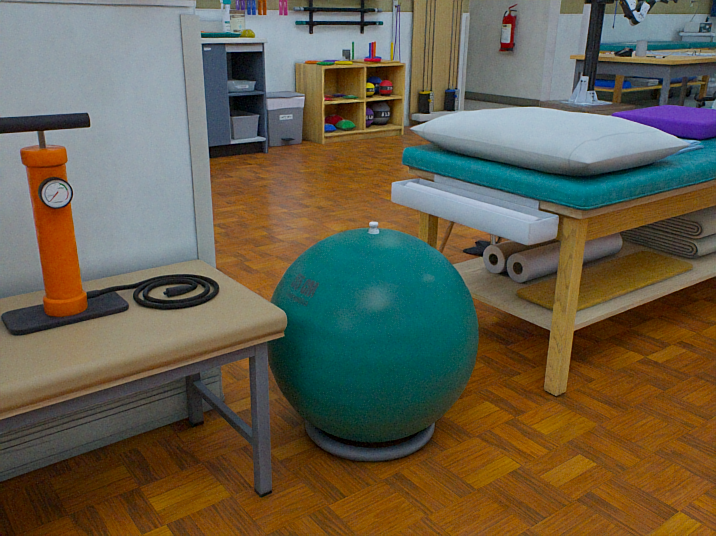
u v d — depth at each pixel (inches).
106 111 59.89
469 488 62.65
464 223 75.28
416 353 58.83
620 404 76.63
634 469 65.71
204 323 53.58
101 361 48.00
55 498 60.93
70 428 65.82
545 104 185.40
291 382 62.19
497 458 66.94
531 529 57.83
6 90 54.98
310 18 230.92
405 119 267.84
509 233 70.43
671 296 106.52
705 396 78.57
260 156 207.58
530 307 81.56
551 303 81.14
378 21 245.36
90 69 58.20
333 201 158.51
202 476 63.85
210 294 58.00
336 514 59.19
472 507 60.26
